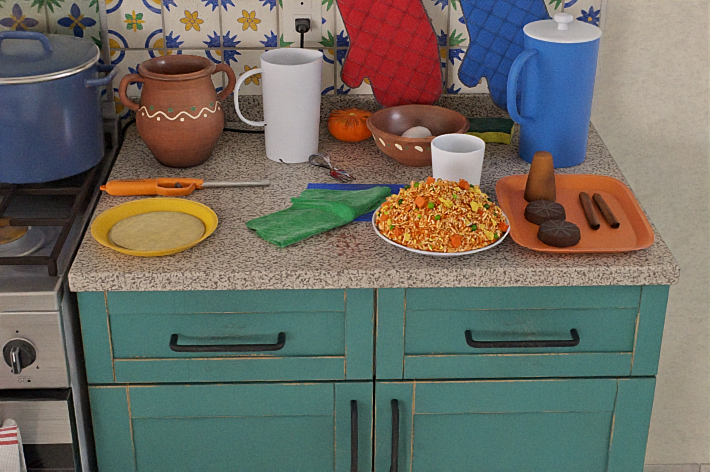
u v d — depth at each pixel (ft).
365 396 5.747
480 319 5.589
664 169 7.374
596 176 6.180
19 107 5.876
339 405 5.766
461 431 5.885
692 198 7.473
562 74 6.167
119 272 5.294
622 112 7.190
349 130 6.665
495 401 5.784
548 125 6.316
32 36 6.091
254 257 5.435
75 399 5.617
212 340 5.596
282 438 5.870
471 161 5.830
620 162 7.343
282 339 5.505
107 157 6.771
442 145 6.033
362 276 5.328
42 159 6.031
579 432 5.910
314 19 6.846
